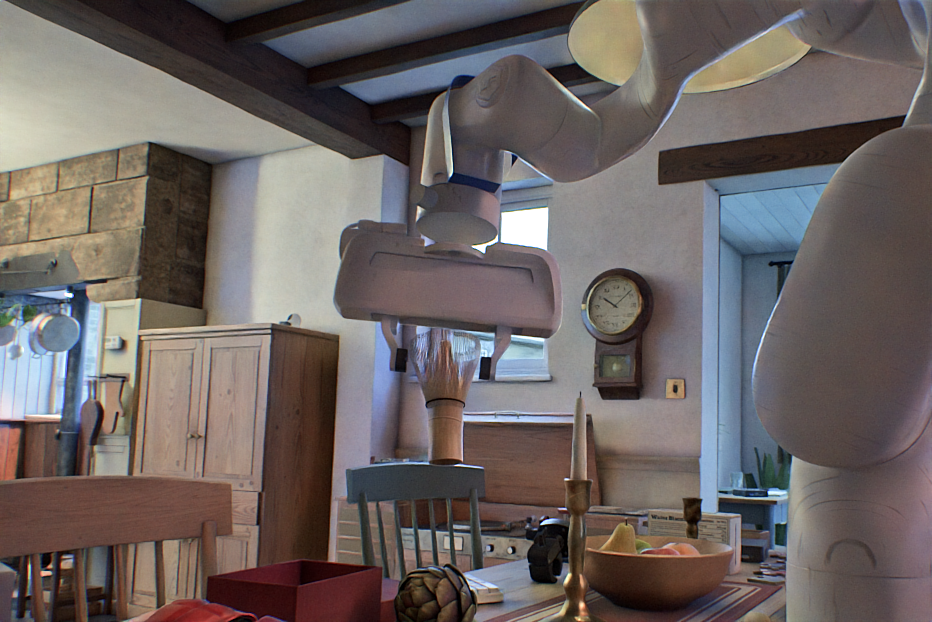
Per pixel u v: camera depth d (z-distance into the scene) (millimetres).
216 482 1272
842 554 508
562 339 3972
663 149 3827
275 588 883
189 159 5086
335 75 3742
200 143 4869
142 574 4390
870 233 451
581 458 1063
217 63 3388
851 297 452
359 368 4248
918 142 449
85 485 1107
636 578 1150
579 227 3989
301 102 3797
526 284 745
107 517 1129
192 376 4368
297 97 3775
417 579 948
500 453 3936
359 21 3389
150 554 4377
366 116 4196
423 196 728
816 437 457
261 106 3743
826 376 454
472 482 2275
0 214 5499
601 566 1172
